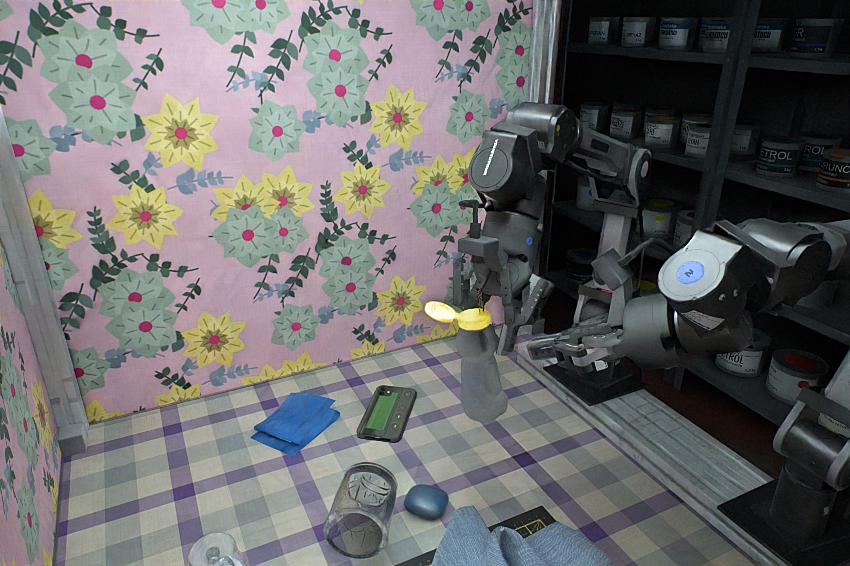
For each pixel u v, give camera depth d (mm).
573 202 3040
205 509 909
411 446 1042
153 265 1041
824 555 782
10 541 658
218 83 982
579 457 1018
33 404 889
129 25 900
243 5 957
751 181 1999
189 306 1095
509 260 756
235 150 1032
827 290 1926
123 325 1056
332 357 1272
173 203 1019
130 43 909
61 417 1027
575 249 3130
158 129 968
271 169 1071
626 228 1030
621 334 614
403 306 1305
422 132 1175
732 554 839
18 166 903
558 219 3651
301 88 1043
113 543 851
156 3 905
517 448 1038
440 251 1296
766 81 2312
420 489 909
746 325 568
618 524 886
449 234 1290
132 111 942
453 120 1195
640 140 2538
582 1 3149
